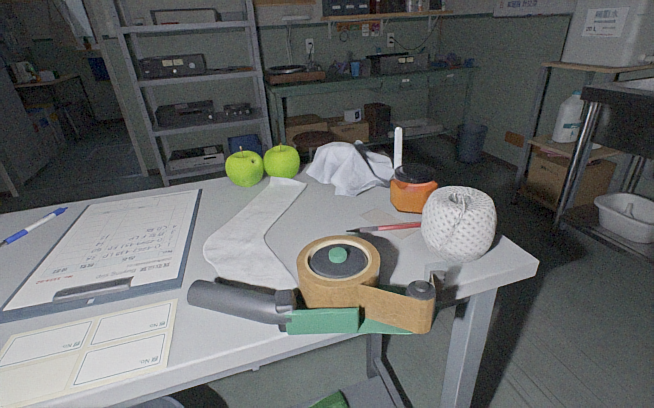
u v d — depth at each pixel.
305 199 0.666
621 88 1.413
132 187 2.869
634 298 1.502
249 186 0.717
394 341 1.366
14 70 3.803
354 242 0.437
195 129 2.604
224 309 0.379
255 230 0.568
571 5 2.063
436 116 3.629
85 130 4.532
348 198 0.660
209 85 2.914
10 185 2.769
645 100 1.292
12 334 0.398
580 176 1.805
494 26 2.664
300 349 0.453
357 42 3.144
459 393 0.622
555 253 1.807
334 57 3.138
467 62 2.853
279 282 0.451
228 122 2.658
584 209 1.801
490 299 0.522
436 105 3.591
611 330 1.360
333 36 3.055
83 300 0.439
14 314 0.423
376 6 2.834
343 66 2.828
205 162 2.811
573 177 1.671
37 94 4.307
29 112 3.441
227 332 0.385
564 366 1.233
